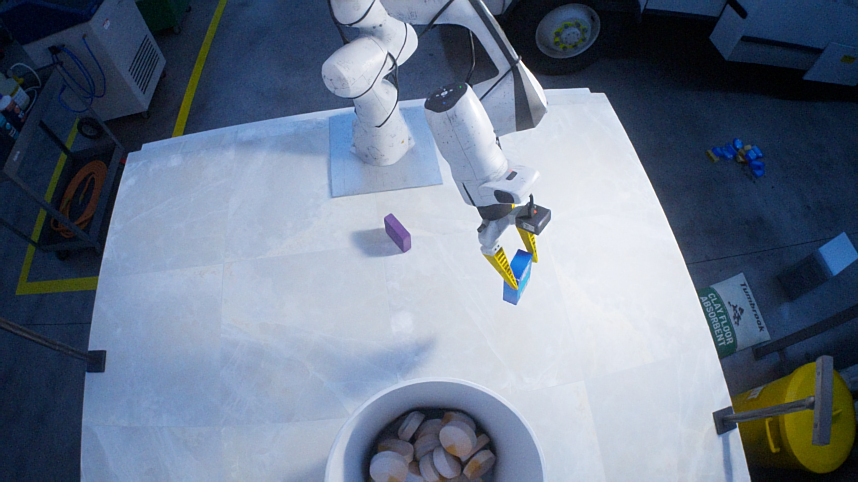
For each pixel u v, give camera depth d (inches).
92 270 79.54
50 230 78.72
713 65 109.89
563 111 50.93
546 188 45.33
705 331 37.01
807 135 96.97
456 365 36.59
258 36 115.63
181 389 35.35
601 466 31.73
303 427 34.04
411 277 40.68
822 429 19.82
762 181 88.41
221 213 44.51
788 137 96.17
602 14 86.51
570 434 33.27
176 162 48.27
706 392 34.10
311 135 49.47
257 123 50.93
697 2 81.07
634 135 94.69
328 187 45.80
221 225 43.78
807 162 91.85
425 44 110.71
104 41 76.12
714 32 88.09
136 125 100.04
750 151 88.59
